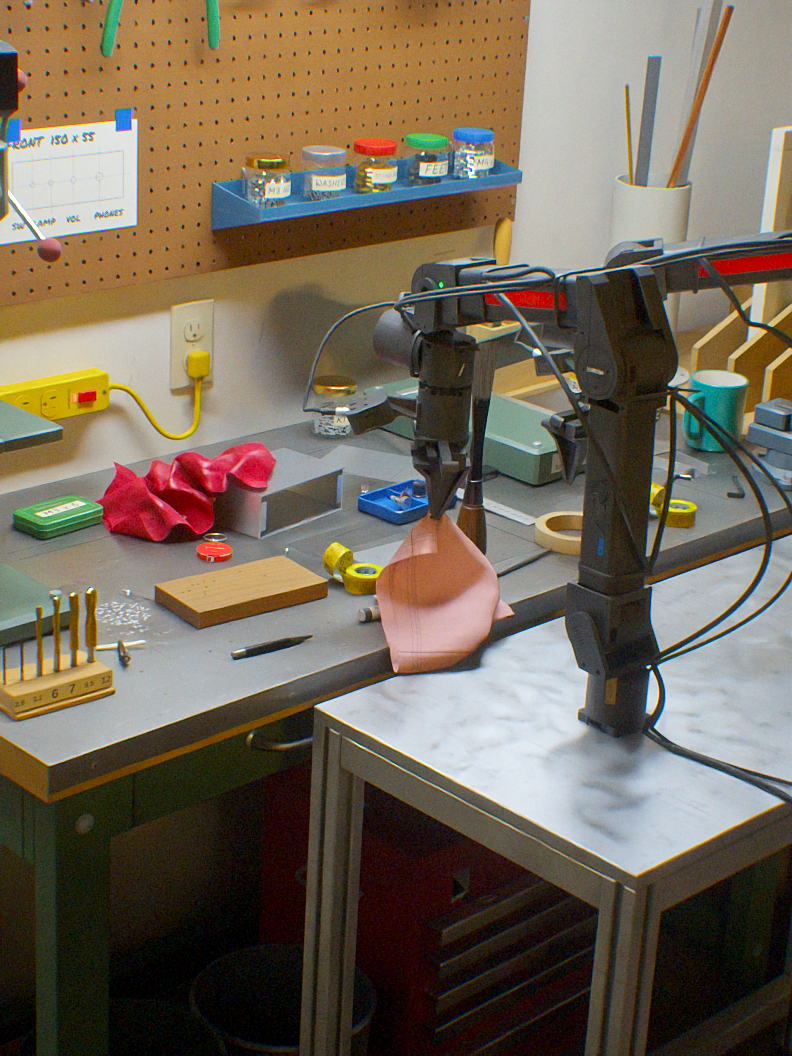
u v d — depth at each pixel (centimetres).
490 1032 279.0
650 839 184.0
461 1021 270.2
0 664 205.5
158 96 248.7
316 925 213.8
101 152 245.0
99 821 197.0
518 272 197.2
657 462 273.5
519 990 277.8
